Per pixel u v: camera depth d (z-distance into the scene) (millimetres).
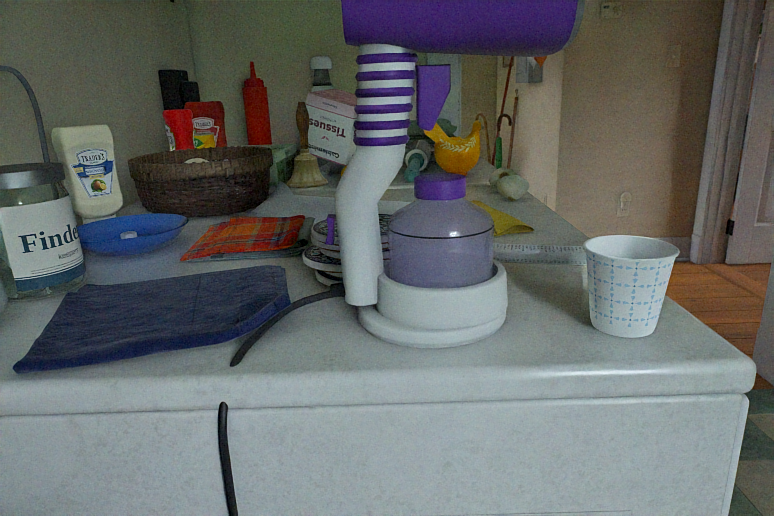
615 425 363
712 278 3050
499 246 617
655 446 368
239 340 409
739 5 2847
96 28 1097
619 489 379
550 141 3329
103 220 712
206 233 713
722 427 363
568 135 3150
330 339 405
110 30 1152
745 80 2960
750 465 1582
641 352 367
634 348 373
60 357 375
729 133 3039
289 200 868
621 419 362
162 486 380
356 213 399
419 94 381
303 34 1620
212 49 1634
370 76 367
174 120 1018
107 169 735
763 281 2974
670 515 386
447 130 1319
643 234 3328
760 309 2624
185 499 383
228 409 364
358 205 397
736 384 354
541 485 378
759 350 2040
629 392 356
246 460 373
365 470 375
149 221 732
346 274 418
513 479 377
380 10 340
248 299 470
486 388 355
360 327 423
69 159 699
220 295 482
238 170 805
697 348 369
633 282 370
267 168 871
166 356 389
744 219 3147
